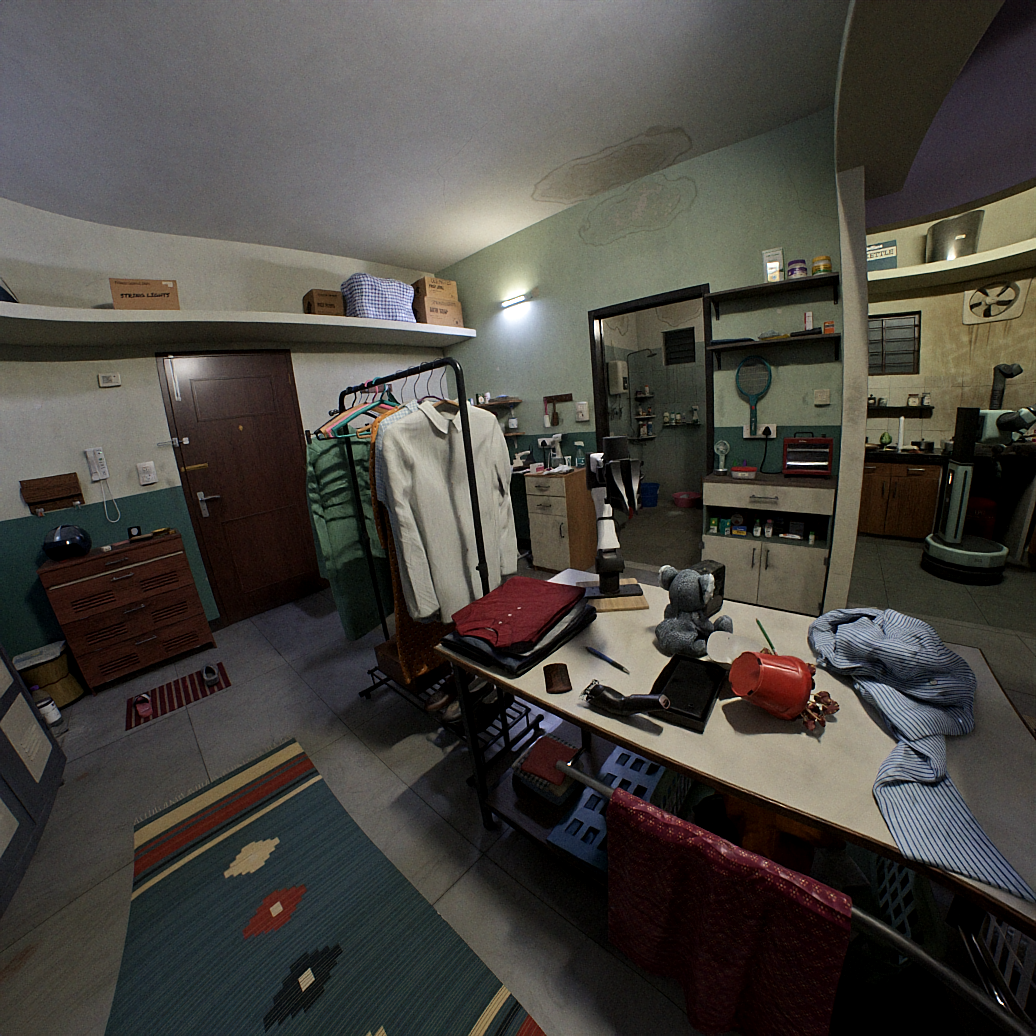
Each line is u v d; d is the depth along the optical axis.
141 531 2.352
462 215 2.780
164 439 2.409
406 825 1.239
